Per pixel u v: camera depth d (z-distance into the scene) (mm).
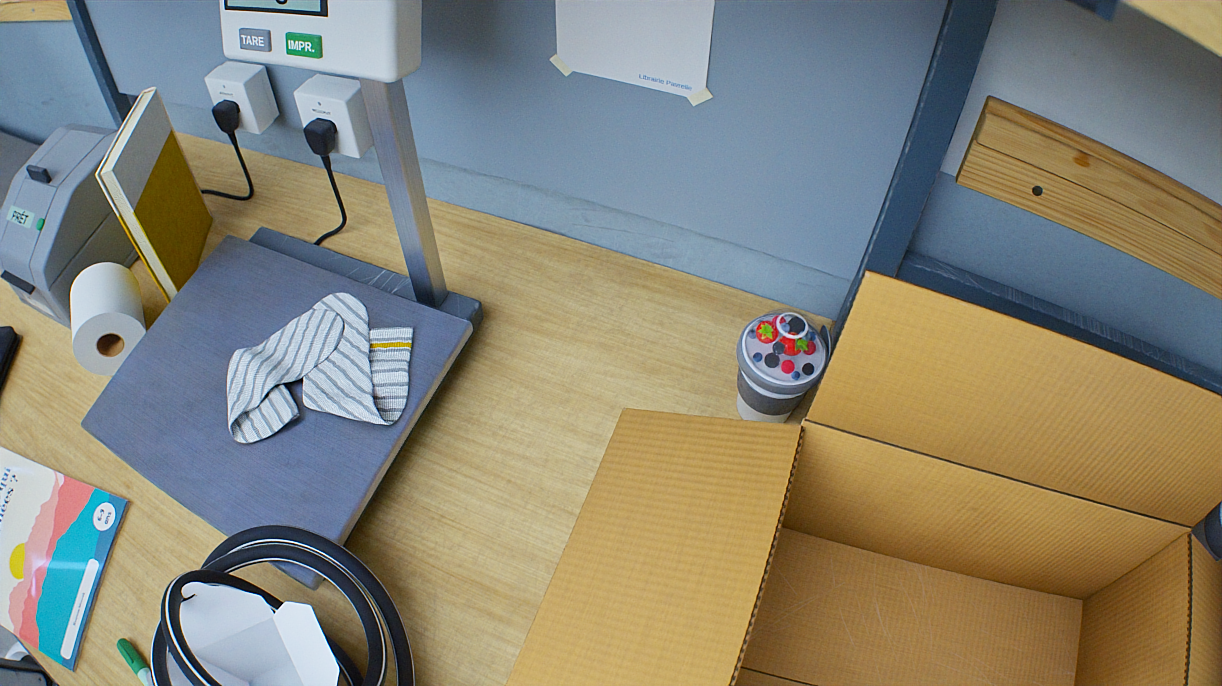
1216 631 392
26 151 1262
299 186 964
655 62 615
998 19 472
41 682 774
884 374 447
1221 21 136
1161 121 449
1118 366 362
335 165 974
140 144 702
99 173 638
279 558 551
